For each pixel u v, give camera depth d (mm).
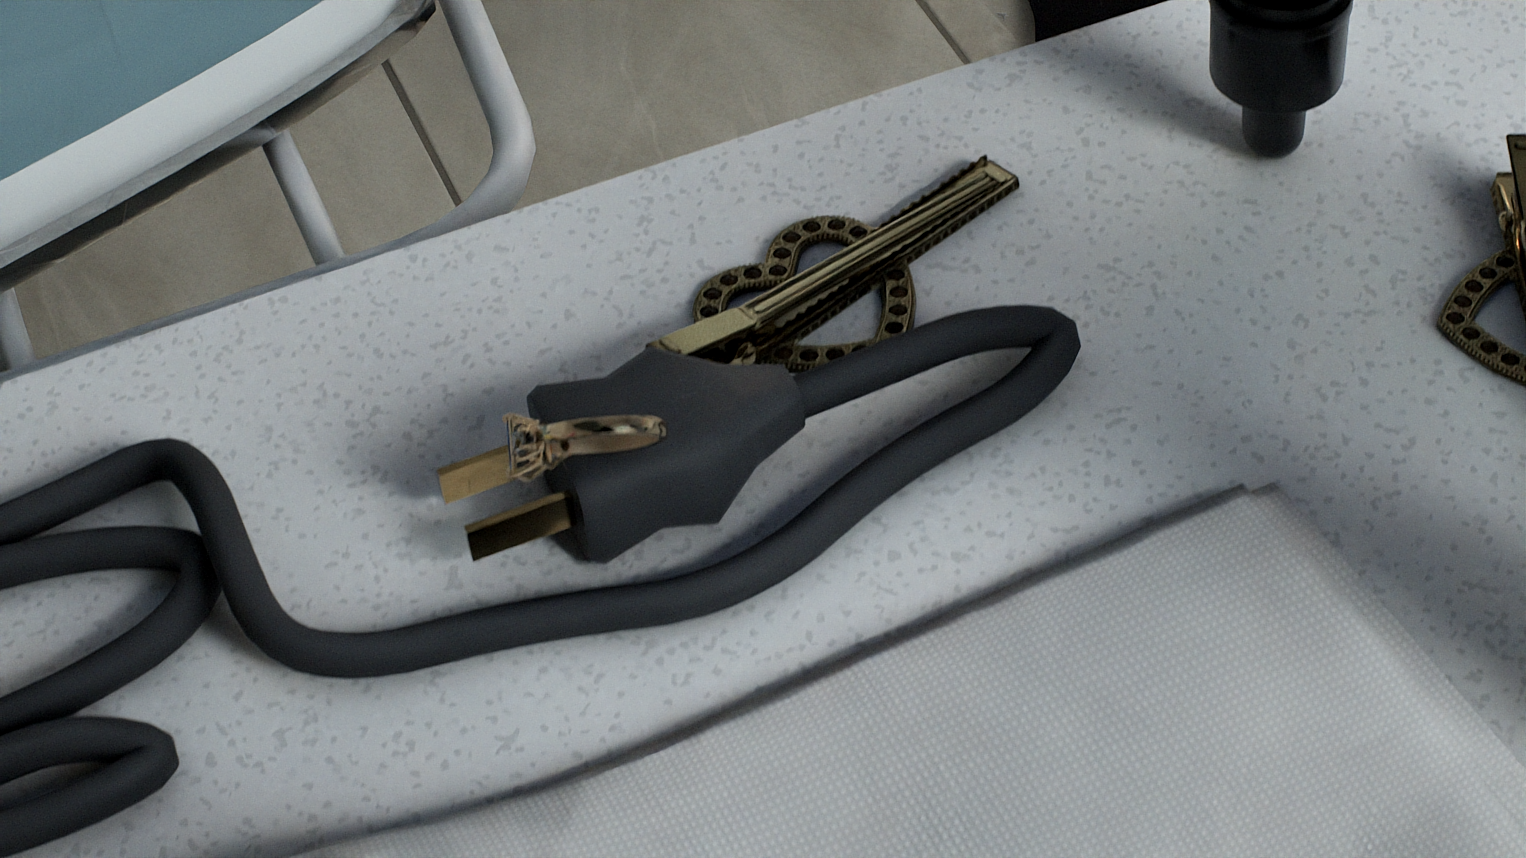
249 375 495
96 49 542
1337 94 526
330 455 481
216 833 430
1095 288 496
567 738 439
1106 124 524
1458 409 472
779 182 519
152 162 566
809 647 448
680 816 422
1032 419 477
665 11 2016
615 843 417
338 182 1918
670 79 1967
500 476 464
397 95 1976
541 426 440
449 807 431
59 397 494
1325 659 433
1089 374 483
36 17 531
